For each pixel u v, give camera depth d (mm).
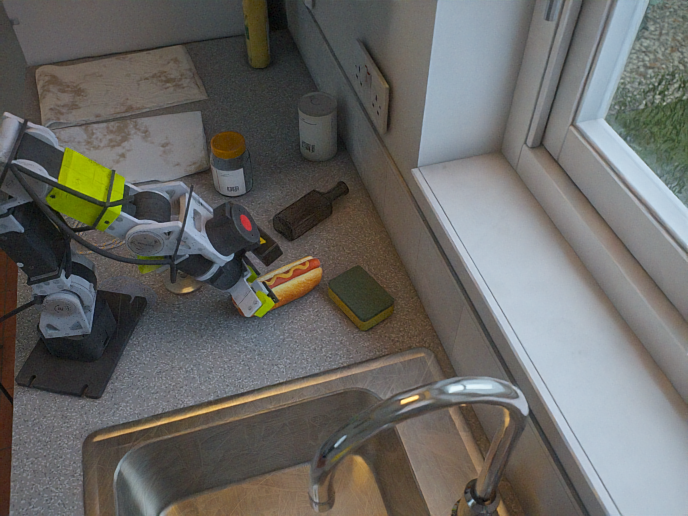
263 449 967
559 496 704
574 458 640
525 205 878
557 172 847
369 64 996
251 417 901
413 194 937
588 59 745
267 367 949
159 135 1296
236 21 1558
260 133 1318
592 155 778
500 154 950
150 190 813
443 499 819
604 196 773
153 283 1054
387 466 954
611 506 607
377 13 954
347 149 1281
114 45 1512
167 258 833
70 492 824
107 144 1277
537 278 792
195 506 983
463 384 523
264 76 1455
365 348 973
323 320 1007
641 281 725
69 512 807
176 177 1224
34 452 860
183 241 830
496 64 837
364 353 967
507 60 838
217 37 1573
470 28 785
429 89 834
